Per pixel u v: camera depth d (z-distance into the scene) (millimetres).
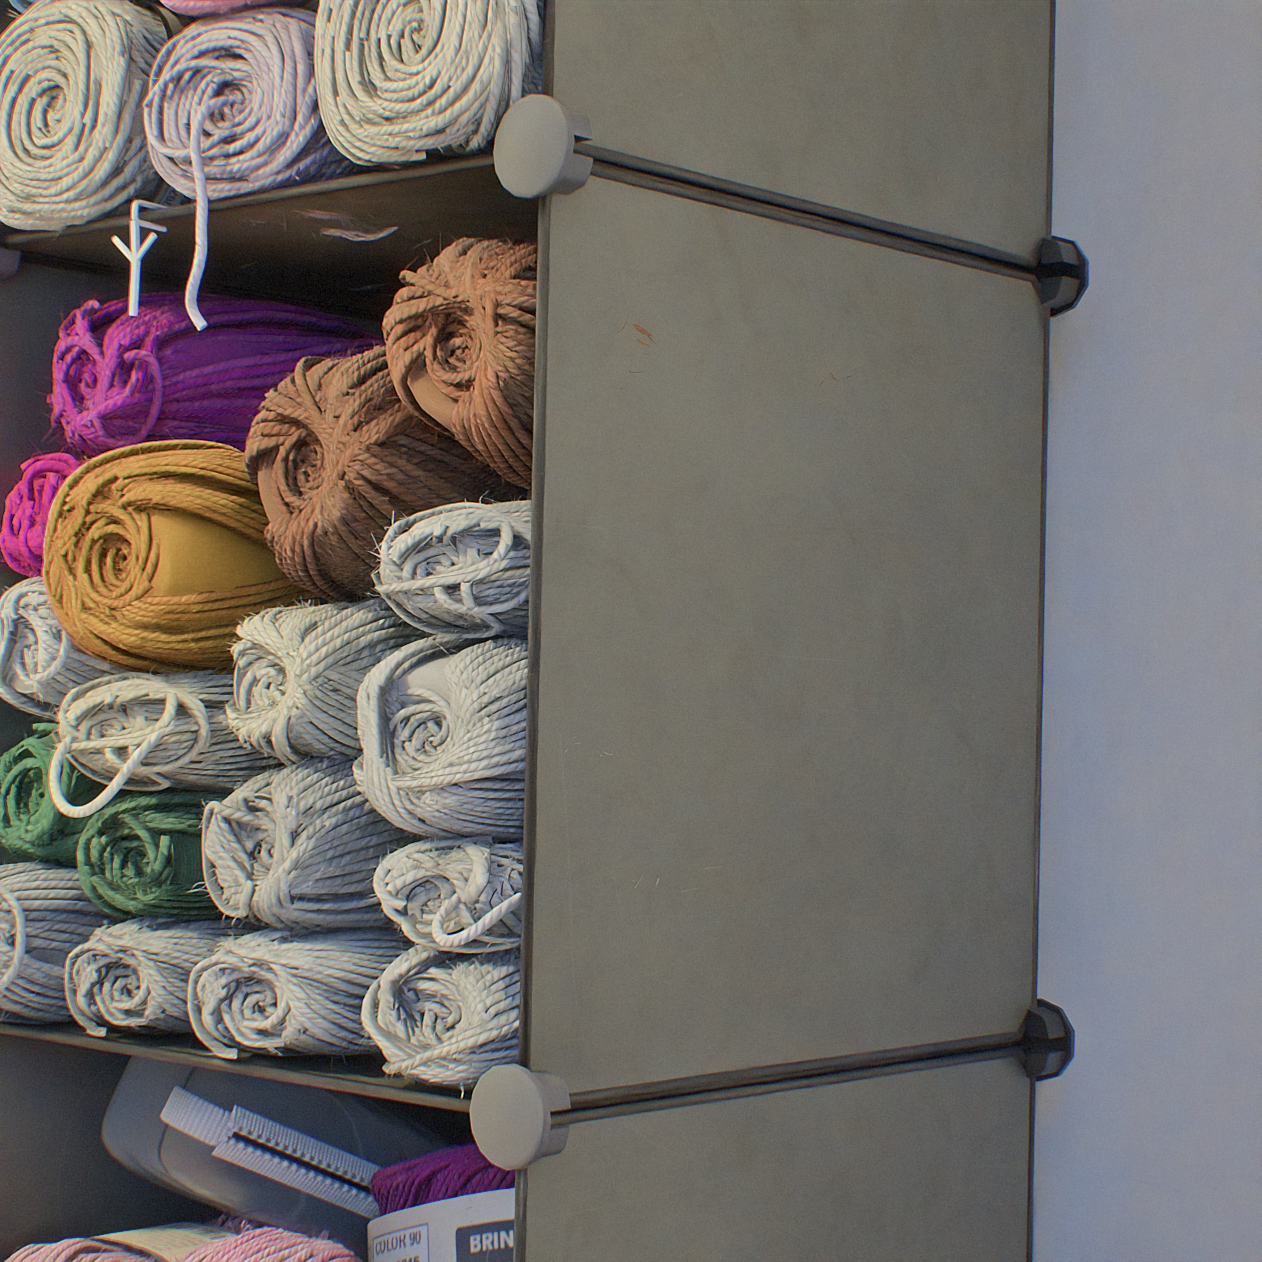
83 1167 1075
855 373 959
